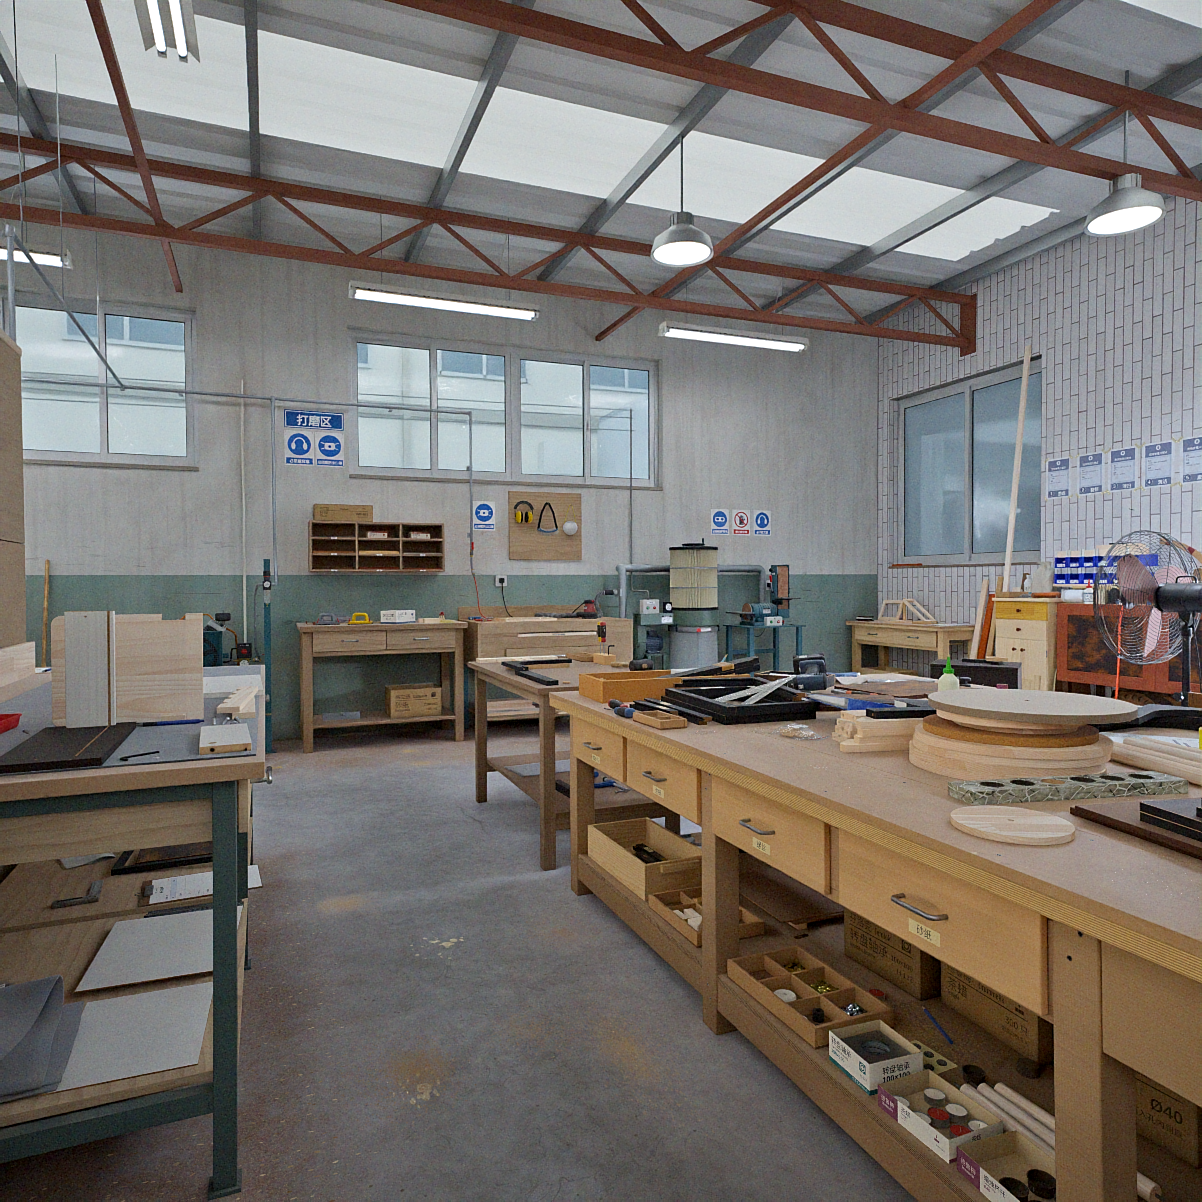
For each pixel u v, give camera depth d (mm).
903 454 7805
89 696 1797
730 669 2944
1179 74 4085
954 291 7087
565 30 2982
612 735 2620
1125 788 1553
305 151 4762
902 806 1485
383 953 2527
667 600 7155
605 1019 2138
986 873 1208
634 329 7009
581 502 6847
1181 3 3637
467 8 2850
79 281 5510
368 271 6192
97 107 4369
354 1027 2111
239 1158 1642
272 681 5974
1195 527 5294
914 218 5680
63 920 2302
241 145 4701
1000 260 6316
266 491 5945
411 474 6460
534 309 5632
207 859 2717
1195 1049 1006
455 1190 1548
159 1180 1588
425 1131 1712
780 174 5051
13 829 1455
